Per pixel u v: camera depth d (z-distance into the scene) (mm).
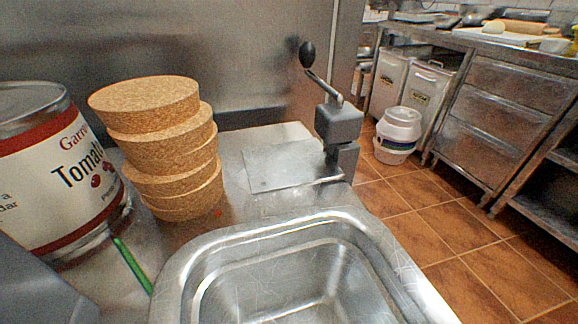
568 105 1008
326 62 516
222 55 447
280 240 175
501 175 1306
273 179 359
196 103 260
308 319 211
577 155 1068
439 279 1141
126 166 270
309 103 565
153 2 373
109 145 486
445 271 1173
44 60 376
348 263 192
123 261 257
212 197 306
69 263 255
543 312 1026
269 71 491
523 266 1193
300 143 440
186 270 146
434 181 1710
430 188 1651
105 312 217
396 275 145
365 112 2484
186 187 265
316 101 567
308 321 210
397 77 1930
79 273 246
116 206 303
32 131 207
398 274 144
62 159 233
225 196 336
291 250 183
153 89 256
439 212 1477
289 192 342
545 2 1495
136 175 257
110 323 210
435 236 1336
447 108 1555
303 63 443
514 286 1114
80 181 253
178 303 132
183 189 264
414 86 1780
